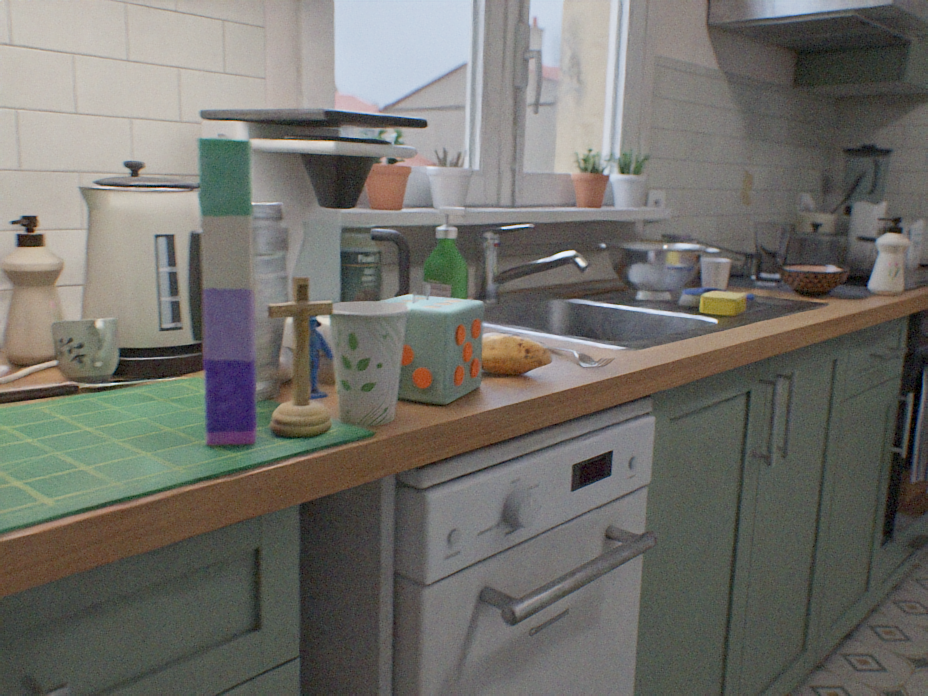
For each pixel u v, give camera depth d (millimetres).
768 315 1615
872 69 2649
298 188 1258
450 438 867
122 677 678
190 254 820
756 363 1473
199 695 724
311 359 926
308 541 970
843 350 1787
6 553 561
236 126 1179
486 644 984
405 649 918
